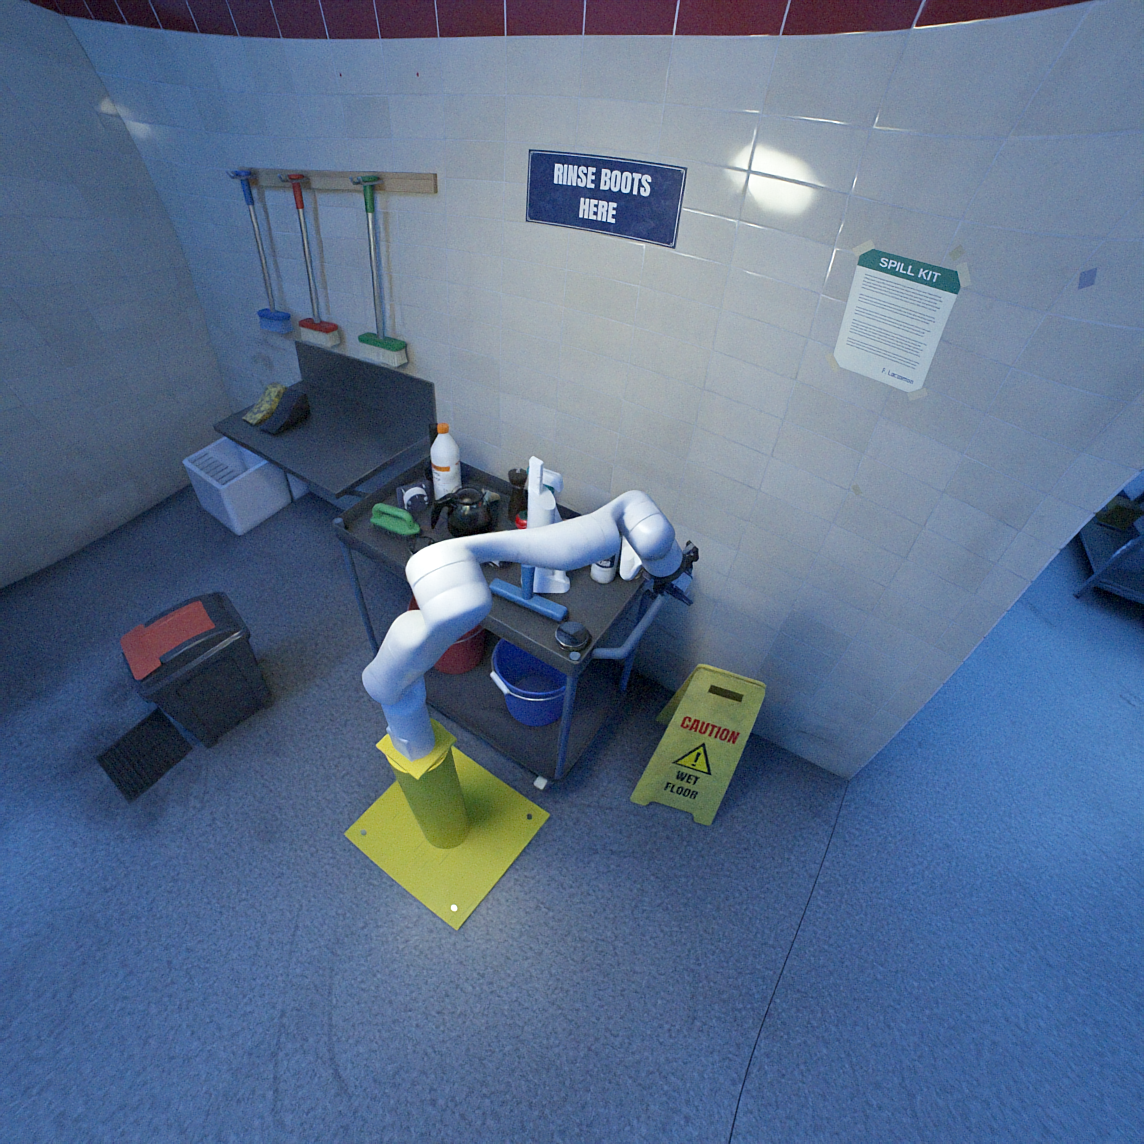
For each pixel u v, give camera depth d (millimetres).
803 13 746
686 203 1044
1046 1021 1305
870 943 1427
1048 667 2339
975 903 1514
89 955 1241
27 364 1922
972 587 1187
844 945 1425
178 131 1725
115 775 1606
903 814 1760
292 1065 1124
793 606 1566
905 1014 1288
